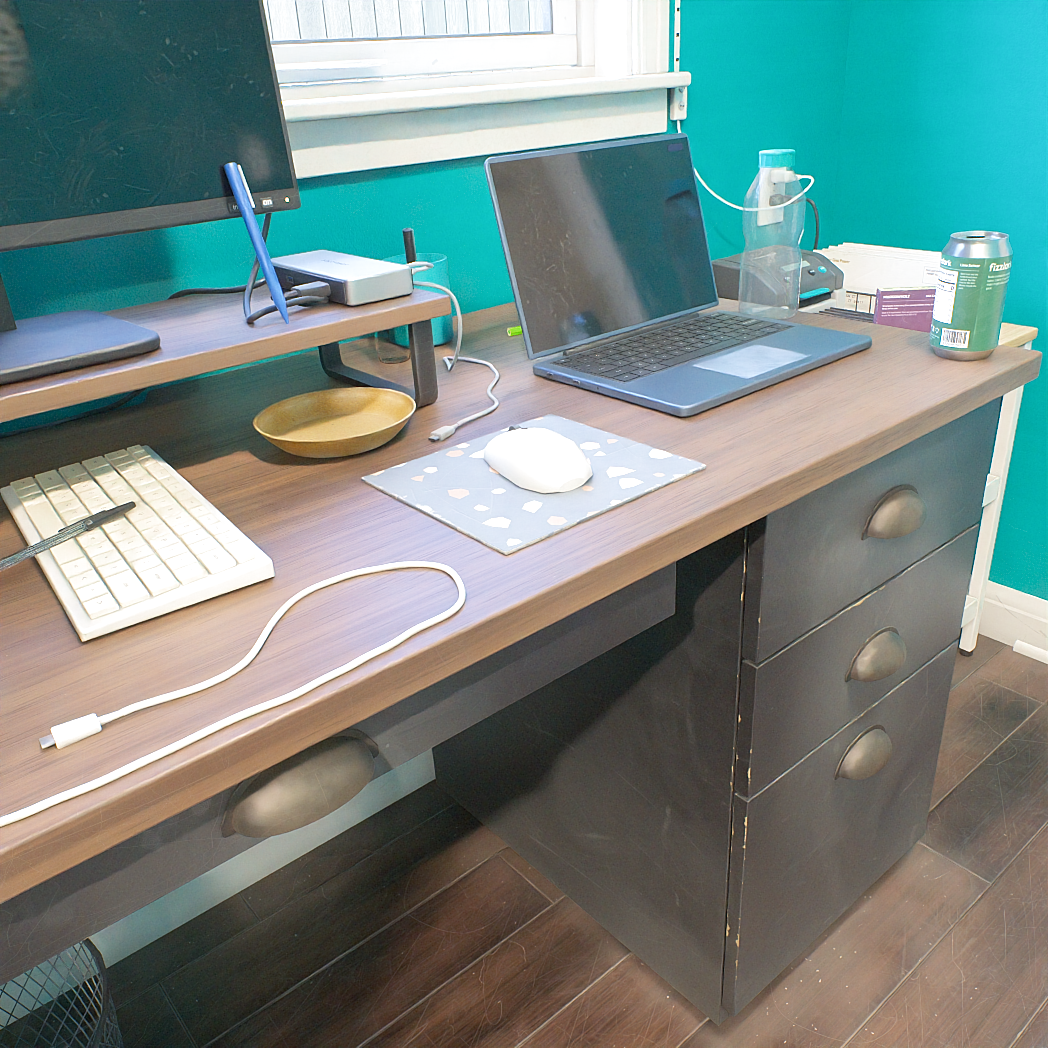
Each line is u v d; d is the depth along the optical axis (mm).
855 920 1246
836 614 938
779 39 1556
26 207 709
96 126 727
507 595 596
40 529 690
